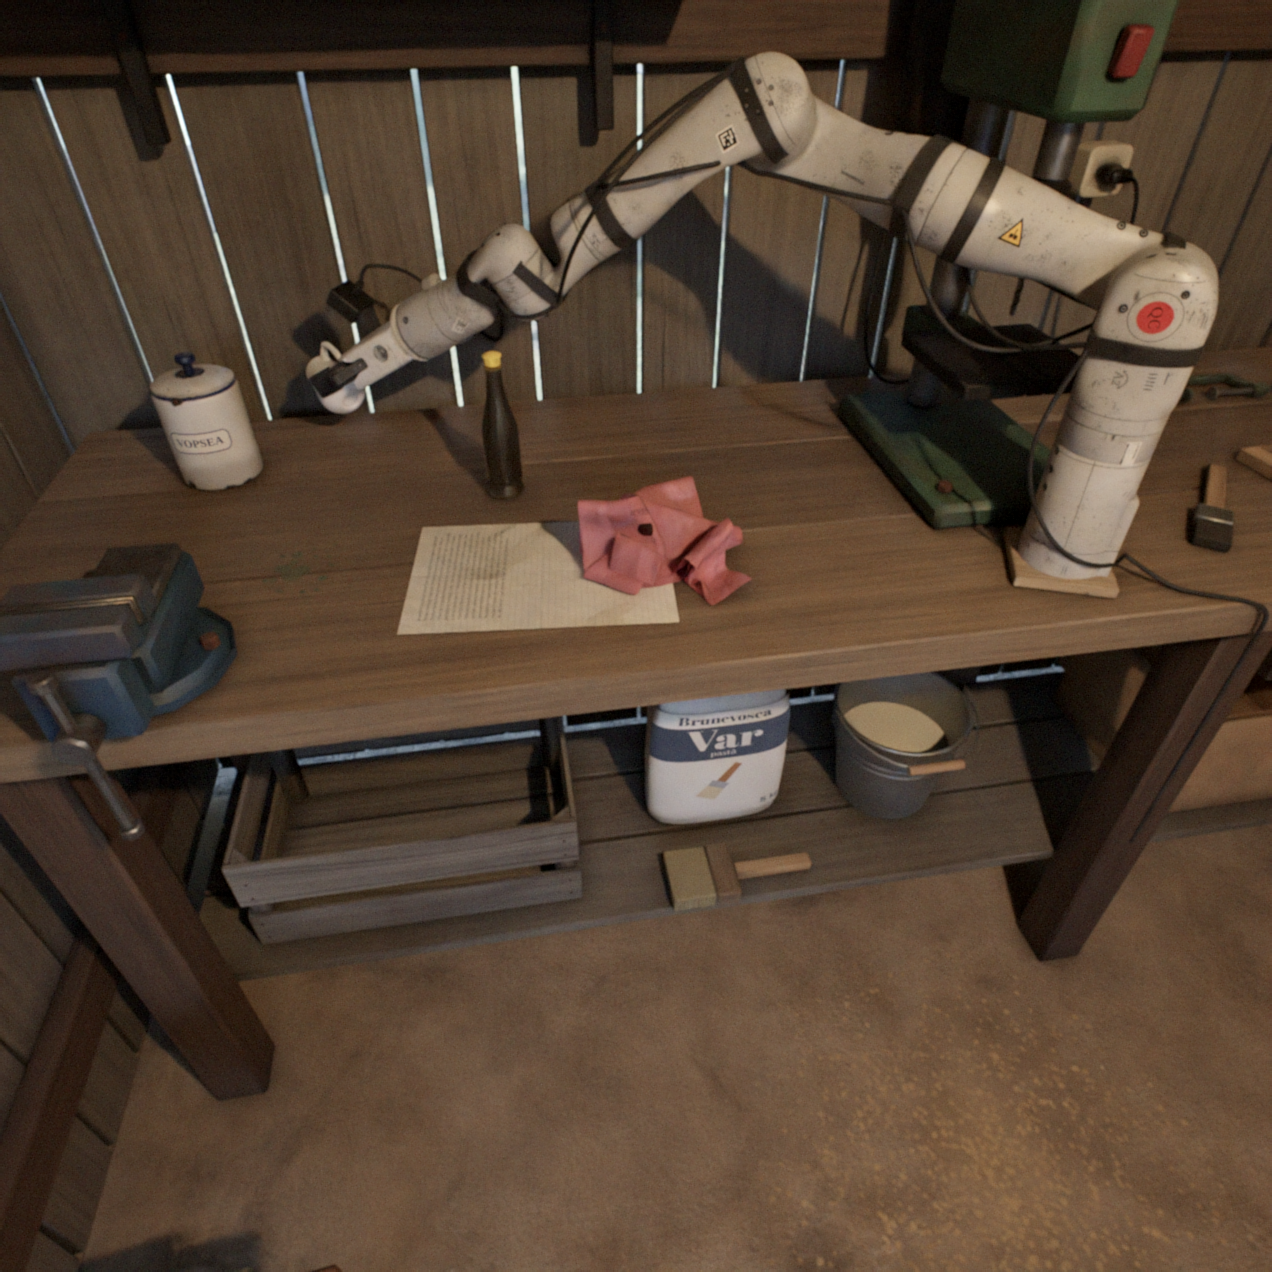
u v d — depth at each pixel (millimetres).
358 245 1209
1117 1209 1209
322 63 1031
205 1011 1163
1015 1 858
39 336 1215
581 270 942
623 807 1501
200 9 980
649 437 1231
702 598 924
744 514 1062
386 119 1120
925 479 1058
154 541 1019
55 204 1118
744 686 866
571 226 907
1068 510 883
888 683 1519
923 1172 1247
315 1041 1400
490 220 1219
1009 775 1556
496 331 1319
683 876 1349
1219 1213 1205
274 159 1128
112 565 820
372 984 1477
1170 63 1237
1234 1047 1387
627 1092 1336
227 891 1376
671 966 1501
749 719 1317
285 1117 1309
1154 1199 1219
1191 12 1154
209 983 1160
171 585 823
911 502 1083
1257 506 1071
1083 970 1492
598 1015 1432
